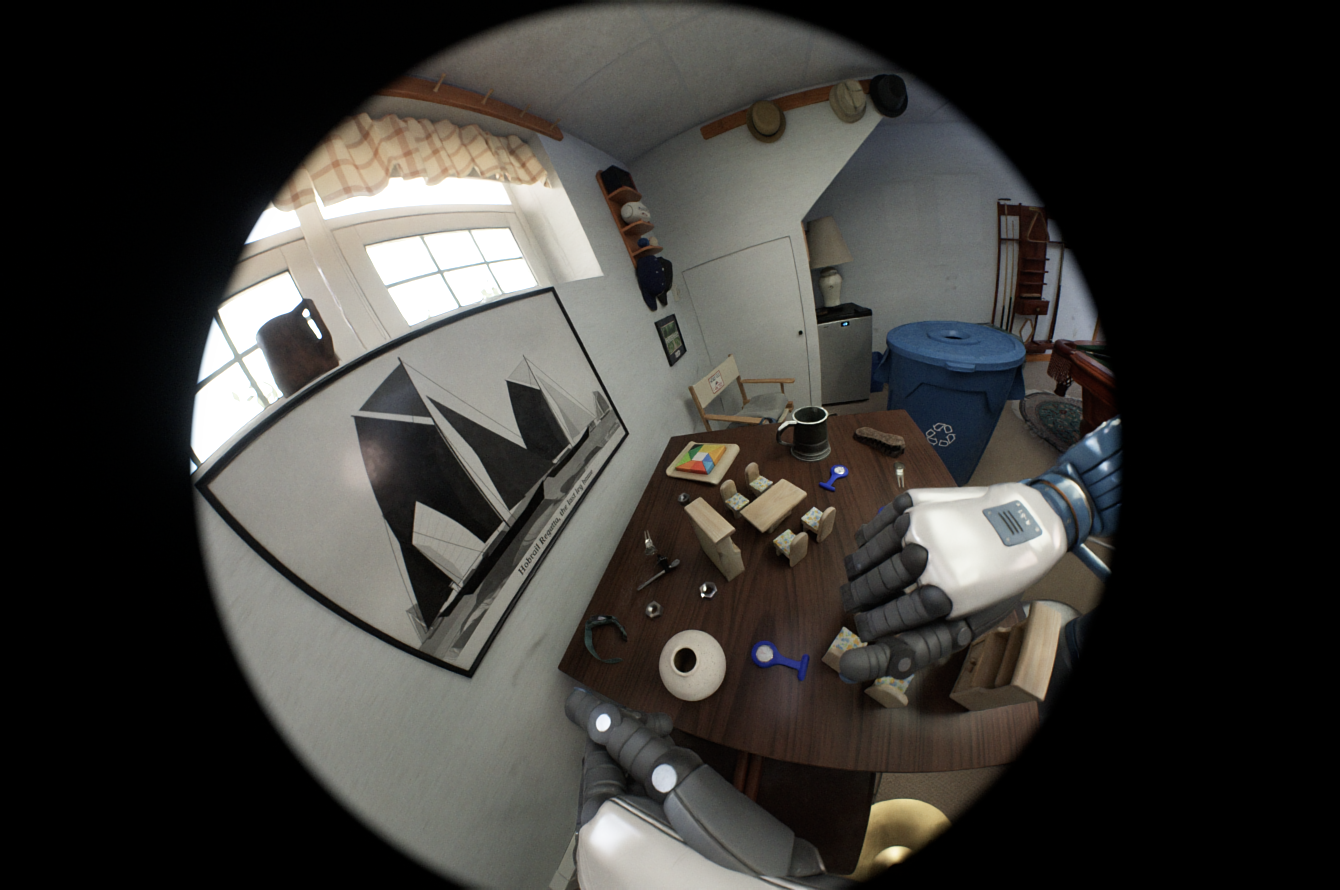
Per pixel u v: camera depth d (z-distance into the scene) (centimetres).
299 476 19.3
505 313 52.5
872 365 179.8
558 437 67.3
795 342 158.5
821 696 24.7
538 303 61.3
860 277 168.3
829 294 166.3
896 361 94.4
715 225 124.9
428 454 38.2
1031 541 7.6
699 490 67.7
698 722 28.1
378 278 39.2
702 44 30.1
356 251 32.3
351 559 24.9
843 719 21.2
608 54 30.4
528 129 49.0
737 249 131.1
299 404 19.1
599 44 25.6
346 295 33.1
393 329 45.3
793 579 39.9
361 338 38.4
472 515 45.1
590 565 75.7
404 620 30.3
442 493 40.1
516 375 56.0
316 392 21.2
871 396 193.0
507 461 53.3
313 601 18.7
